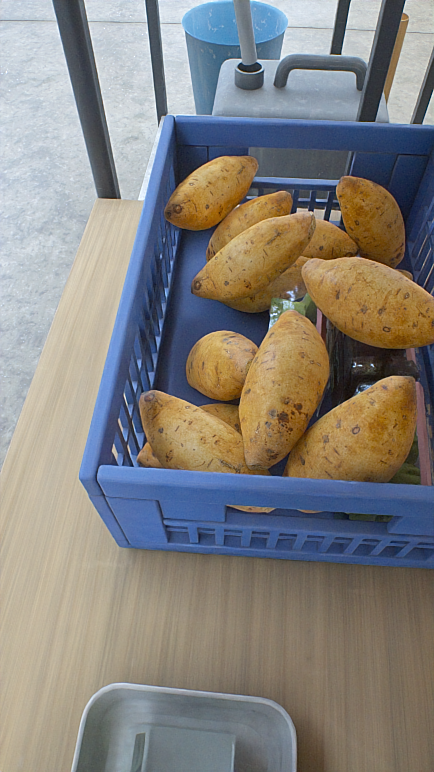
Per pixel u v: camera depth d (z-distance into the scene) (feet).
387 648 1.140
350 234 1.582
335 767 1.020
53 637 1.158
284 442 0.969
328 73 2.741
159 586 1.219
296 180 1.671
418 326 1.046
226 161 1.476
